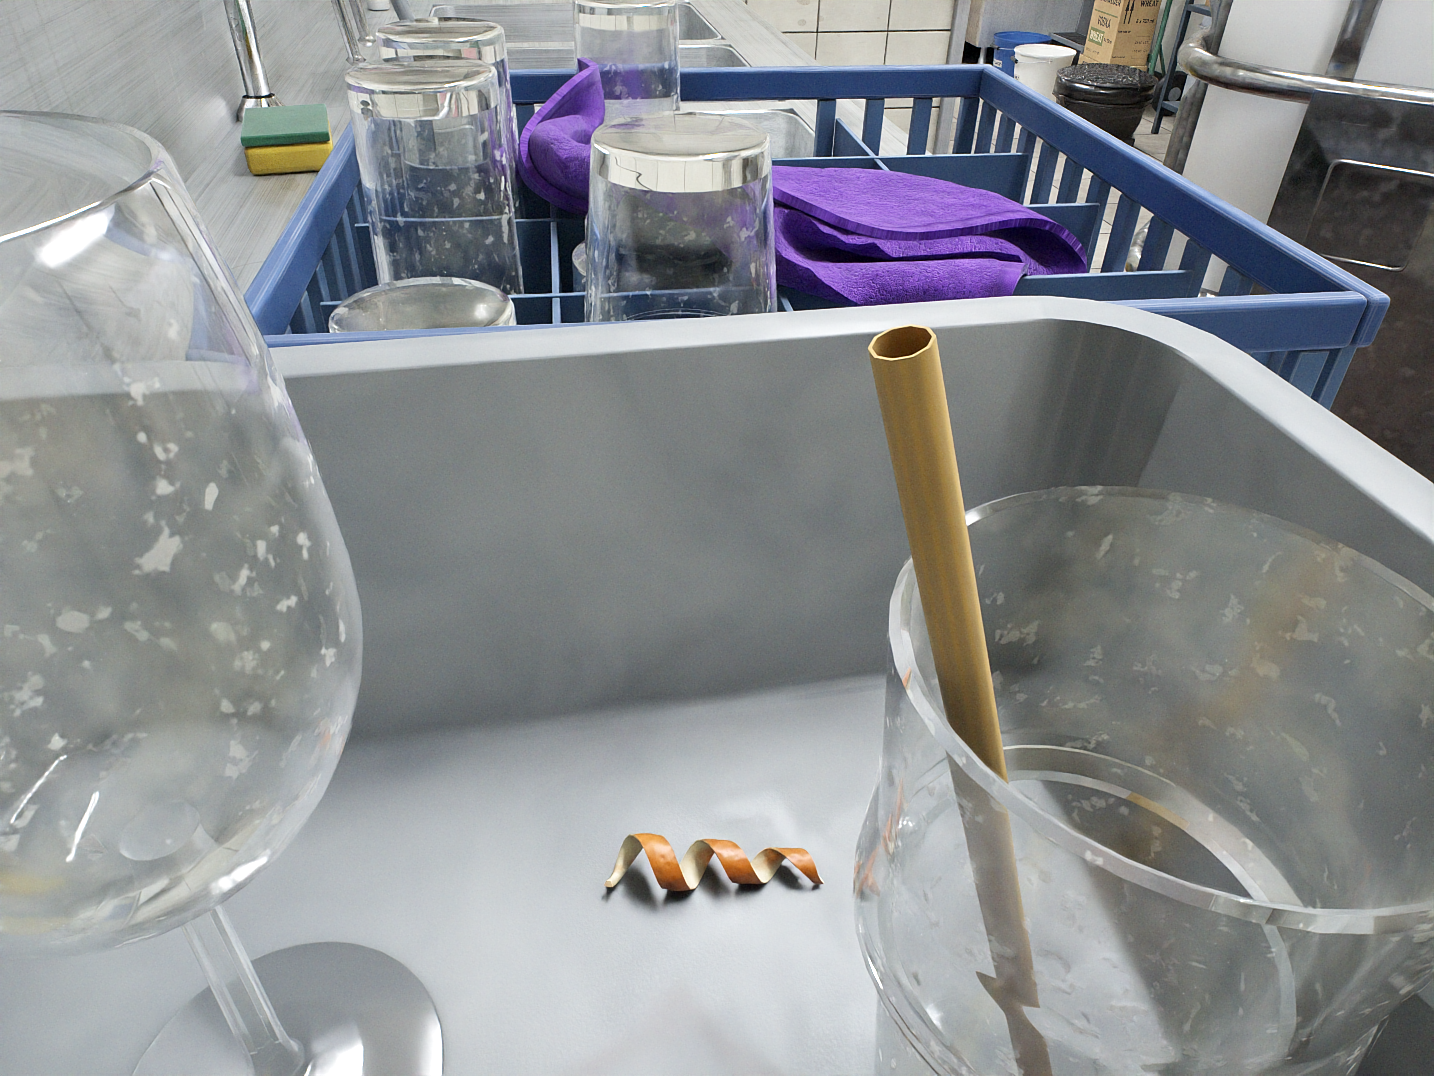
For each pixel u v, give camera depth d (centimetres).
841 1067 24.2
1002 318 29.3
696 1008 25.3
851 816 30.2
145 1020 24.8
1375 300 35.0
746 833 29.6
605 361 27.2
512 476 28.4
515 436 27.8
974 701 13.6
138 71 72.2
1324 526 23.1
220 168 83.4
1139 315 29.6
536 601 30.6
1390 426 97.6
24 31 56.1
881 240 43.3
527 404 27.4
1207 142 102.0
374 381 26.2
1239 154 98.3
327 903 27.5
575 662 32.0
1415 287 90.9
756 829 29.8
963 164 59.8
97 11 66.1
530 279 50.7
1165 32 499.4
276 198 77.4
